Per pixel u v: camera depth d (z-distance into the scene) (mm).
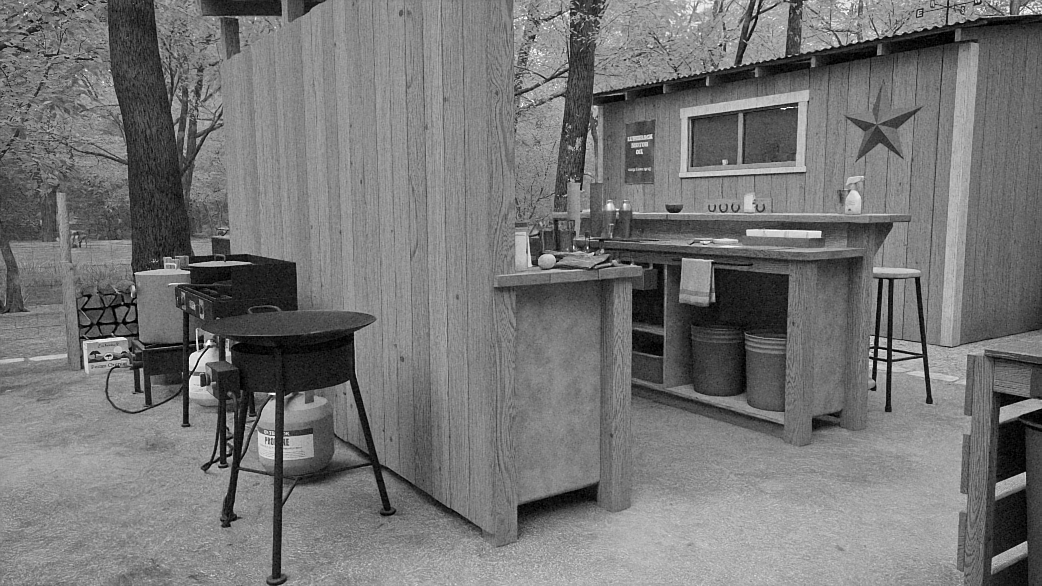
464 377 2656
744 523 2785
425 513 2888
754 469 3342
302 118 3804
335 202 3527
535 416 2727
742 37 11916
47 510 2973
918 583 2358
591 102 8763
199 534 2732
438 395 2824
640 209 8828
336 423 3714
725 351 4140
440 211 2714
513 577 2392
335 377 2545
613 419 2839
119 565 2511
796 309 3604
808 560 2502
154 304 4507
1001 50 6085
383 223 3114
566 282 2750
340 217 3494
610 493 2879
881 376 5103
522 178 20636
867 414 4199
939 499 3013
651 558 2514
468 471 2678
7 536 2749
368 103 3150
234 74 4731
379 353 3238
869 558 2518
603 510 2904
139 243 6484
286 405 3168
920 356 4370
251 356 2459
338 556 2546
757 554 2543
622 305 2813
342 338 2719
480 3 2406
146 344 4809
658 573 2414
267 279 3449
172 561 2531
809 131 6971
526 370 2686
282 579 2369
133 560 2544
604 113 9225
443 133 2658
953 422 4048
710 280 3938
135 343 4655
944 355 5790
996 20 5932
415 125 2824
